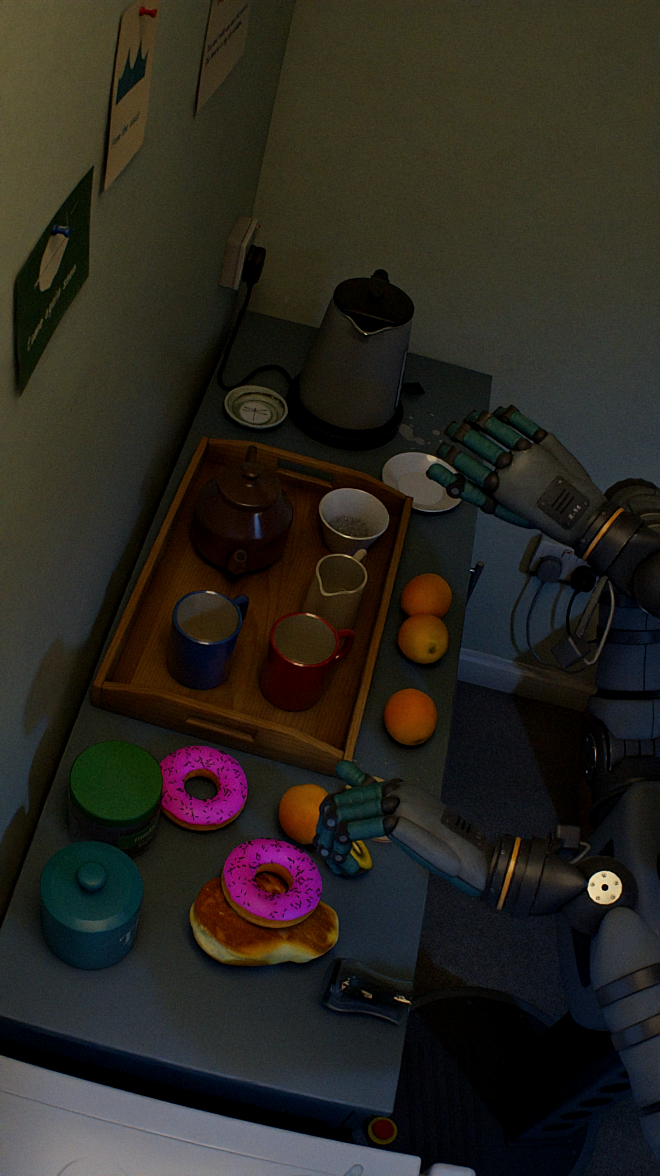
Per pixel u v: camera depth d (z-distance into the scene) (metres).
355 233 1.829
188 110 1.062
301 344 1.877
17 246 0.681
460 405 1.854
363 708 1.372
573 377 1.965
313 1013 1.158
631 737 1.223
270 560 1.501
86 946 1.088
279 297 1.948
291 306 1.958
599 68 1.536
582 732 2.570
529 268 1.820
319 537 1.588
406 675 1.474
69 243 0.795
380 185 1.754
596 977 0.816
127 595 1.468
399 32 1.551
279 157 1.744
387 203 1.777
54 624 1.155
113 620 1.570
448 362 1.991
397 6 1.520
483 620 2.466
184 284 1.372
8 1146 1.015
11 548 0.893
